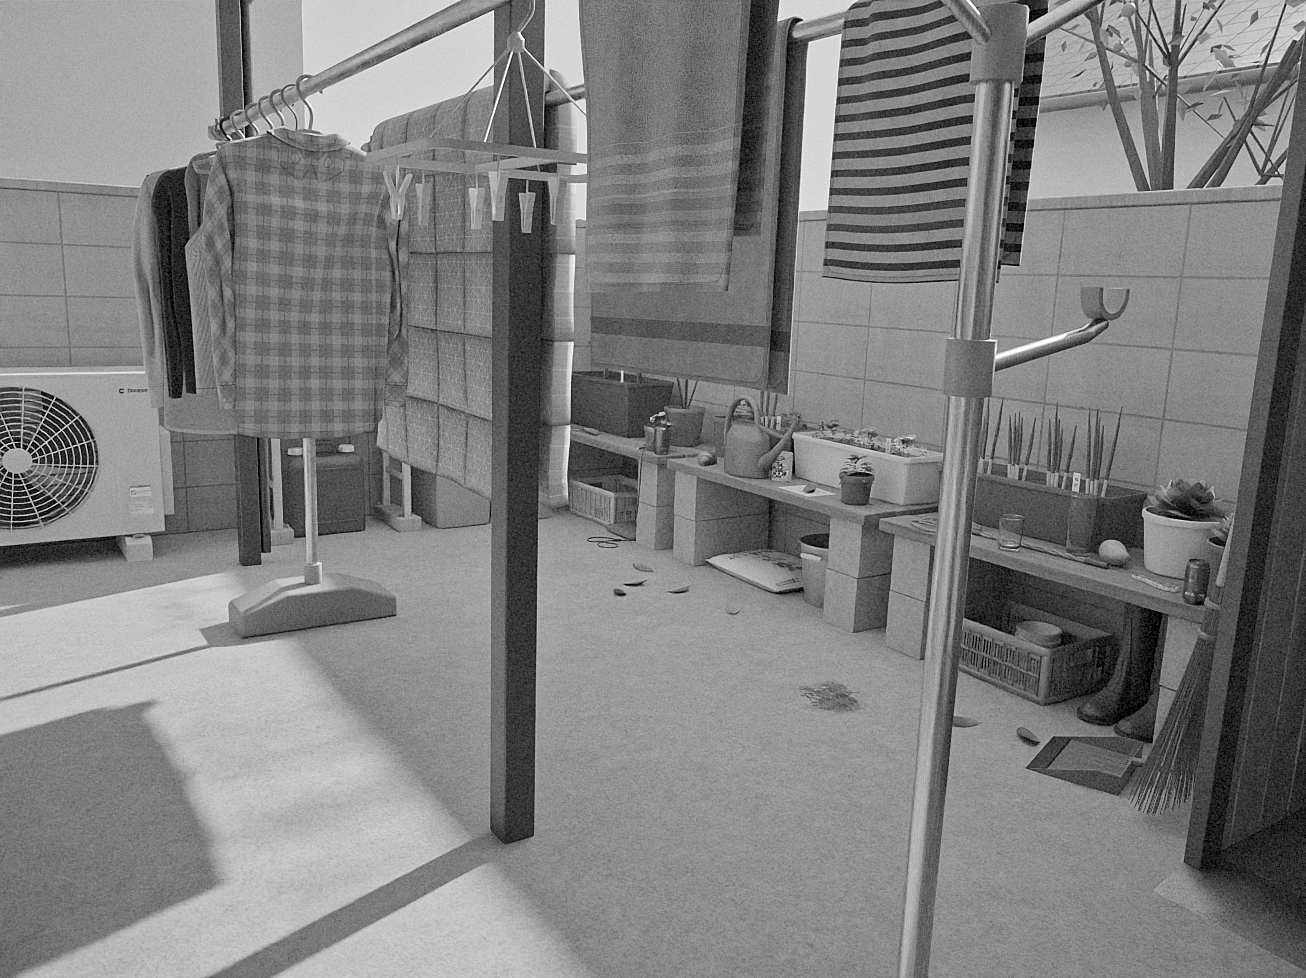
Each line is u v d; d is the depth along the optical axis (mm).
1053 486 3097
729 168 1024
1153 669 3047
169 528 4432
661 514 4451
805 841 2150
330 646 3174
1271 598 2017
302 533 4459
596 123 1240
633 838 2137
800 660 3203
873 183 1464
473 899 1906
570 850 2083
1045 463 3301
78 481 4118
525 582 2010
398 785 2323
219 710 2683
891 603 3319
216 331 2214
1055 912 1931
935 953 1798
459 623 3430
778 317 1737
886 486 3551
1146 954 1815
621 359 2095
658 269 1131
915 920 1218
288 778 2336
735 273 1759
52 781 2281
